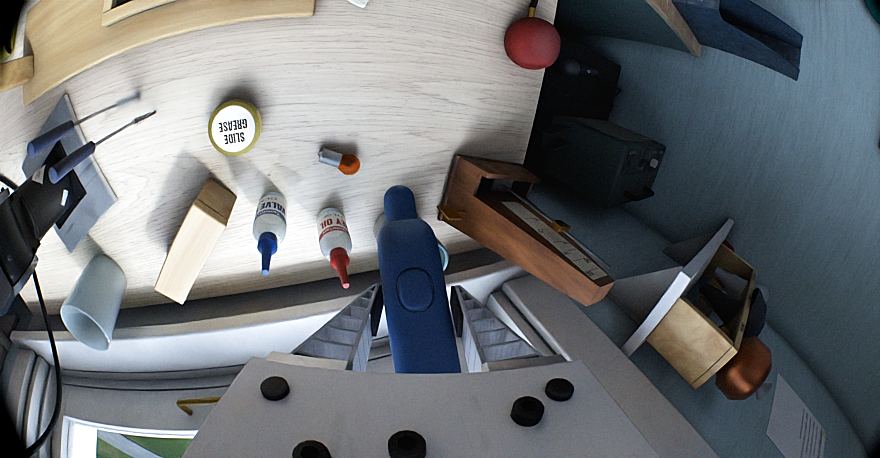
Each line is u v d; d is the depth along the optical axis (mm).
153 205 186
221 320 254
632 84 720
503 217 297
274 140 235
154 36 102
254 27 165
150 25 93
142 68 117
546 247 259
